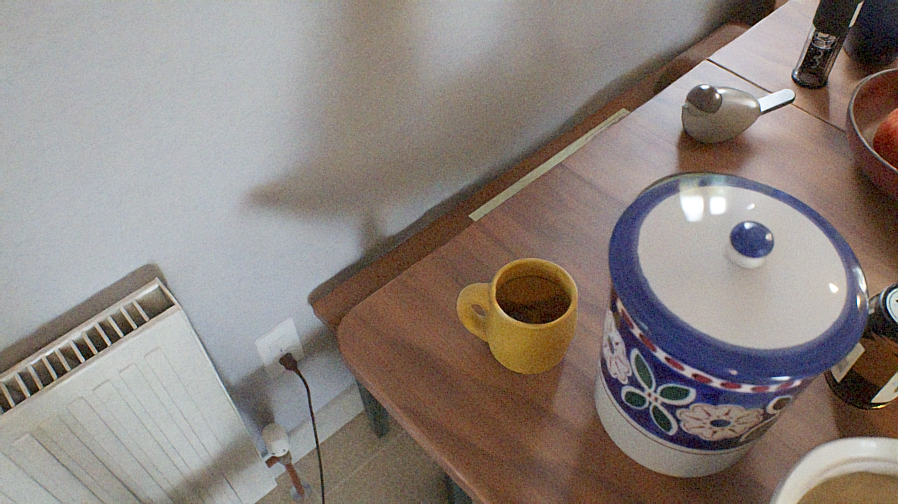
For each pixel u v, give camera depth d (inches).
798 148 36.11
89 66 27.35
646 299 19.01
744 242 18.69
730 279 18.91
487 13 42.11
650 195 21.55
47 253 30.81
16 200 28.38
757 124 37.35
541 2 45.10
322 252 44.44
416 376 28.18
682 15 59.59
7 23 24.32
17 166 27.60
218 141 33.90
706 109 34.57
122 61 28.20
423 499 54.78
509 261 31.79
